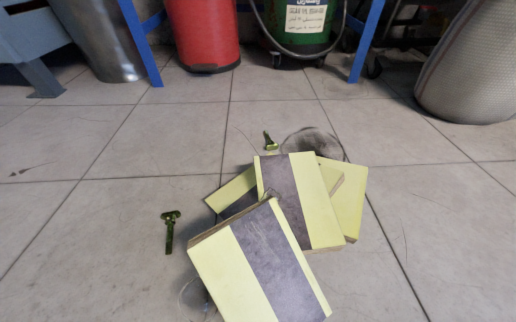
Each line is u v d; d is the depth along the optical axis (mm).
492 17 429
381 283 287
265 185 320
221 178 418
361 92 688
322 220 287
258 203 244
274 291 227
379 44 691
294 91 685
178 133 519
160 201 376
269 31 740
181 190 394
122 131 522
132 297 272
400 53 972
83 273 292
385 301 272
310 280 244
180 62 794
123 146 481
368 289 281
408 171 437
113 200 376
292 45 696
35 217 352
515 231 346
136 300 269
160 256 308
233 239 217
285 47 706
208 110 596
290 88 700
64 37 673
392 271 298
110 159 451
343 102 639
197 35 678
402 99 659
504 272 302
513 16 410
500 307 273
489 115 514
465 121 542
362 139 511
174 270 294
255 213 228
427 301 273
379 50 703
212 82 726
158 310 262
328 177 364
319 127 544
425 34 960
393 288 283
